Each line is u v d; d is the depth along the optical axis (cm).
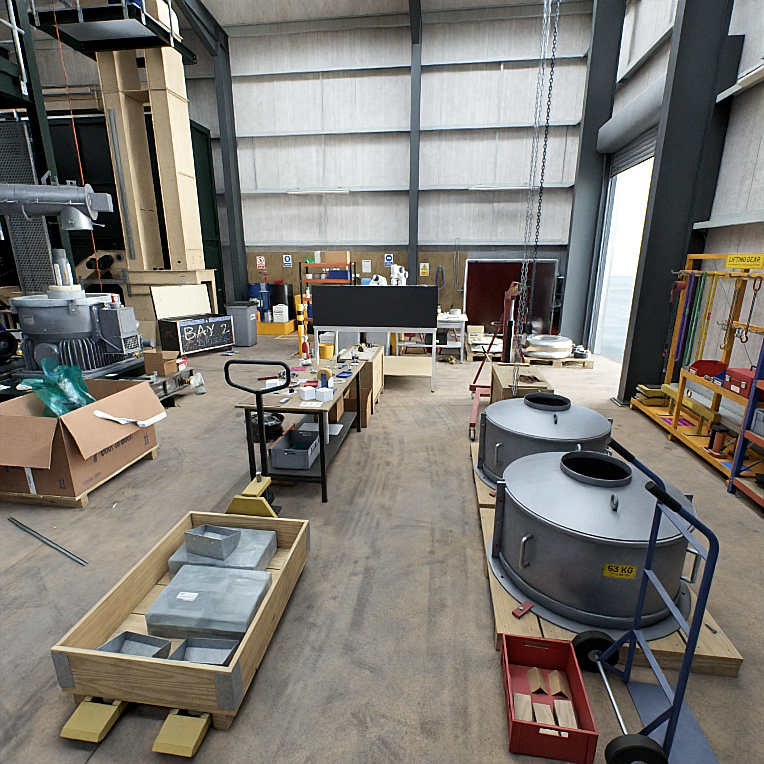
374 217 1096.0
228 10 959.5
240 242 1131.6
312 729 174.4
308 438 375.8
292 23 995.1
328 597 242.2
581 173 790.3
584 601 206.5
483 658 205.3
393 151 1049.7
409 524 308.7
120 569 264.0
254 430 445.6
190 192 892.4
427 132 1029.1
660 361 546.8
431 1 922.0
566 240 1051.8
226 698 168.1
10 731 173.6
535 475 239.4
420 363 681.3
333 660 204.3
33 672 198.3
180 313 851.8
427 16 956.8
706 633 205.5
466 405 558.6
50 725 175.8
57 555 276.4
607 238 800.9
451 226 1077.6
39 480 323.0
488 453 346.4
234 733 172.9
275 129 1071.5
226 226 1151.2
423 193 1065.9
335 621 226.2
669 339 534.2
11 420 309.3
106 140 945.0
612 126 696.9
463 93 998.0
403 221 1089.3
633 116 618.9
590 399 582.6
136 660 169.3
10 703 184.5
